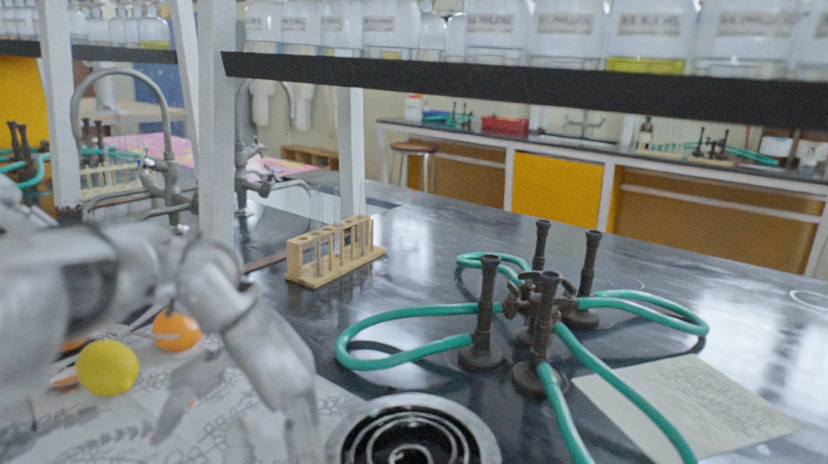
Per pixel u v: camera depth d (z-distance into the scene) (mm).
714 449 500
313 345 646
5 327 204
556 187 2733
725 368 645
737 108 377
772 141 2404
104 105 3401
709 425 535
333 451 436
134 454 454
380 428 480
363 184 1062
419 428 482
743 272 978
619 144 2744
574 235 1147
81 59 1094
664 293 861
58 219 1058
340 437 453
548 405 554
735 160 2410
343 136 1009
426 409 503
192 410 513
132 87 5387
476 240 1077
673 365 644
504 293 828
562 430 474
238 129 1108
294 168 1675
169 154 979
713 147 2612
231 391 546
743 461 488
